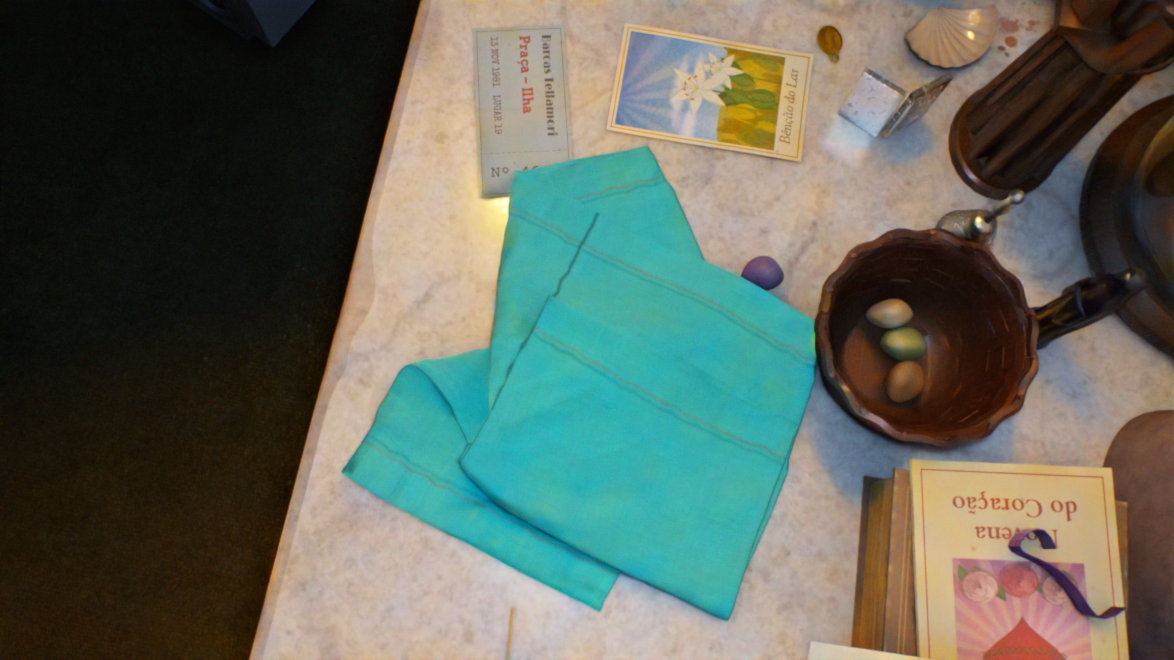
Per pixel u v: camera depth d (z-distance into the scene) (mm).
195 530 1199
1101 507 391
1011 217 472
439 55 481
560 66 481
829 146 477
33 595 1172
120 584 1179
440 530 423
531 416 415
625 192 464
